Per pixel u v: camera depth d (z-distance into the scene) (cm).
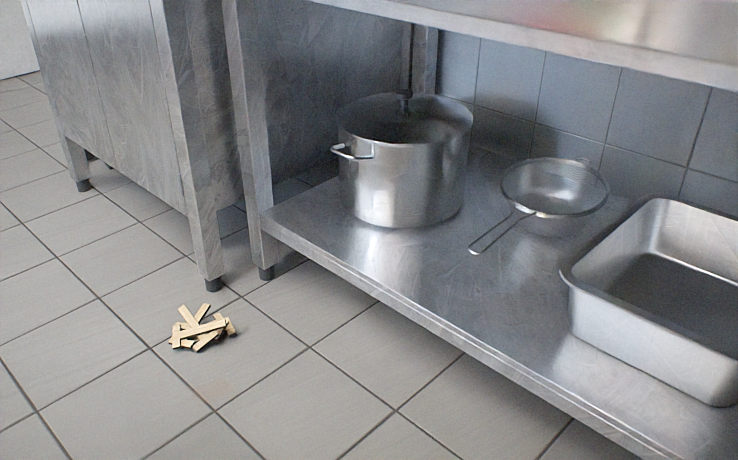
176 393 101.4
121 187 163.1
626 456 88.9
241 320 116.5
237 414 97.3
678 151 109.8
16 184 166.1
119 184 164.6
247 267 131.0
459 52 135.6
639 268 98.6
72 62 128.6
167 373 105.3
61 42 128.8
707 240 95.2
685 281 95.5
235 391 101.5
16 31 237.6
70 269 132.4
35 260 135.2
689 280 95.7
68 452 92.1
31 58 245.1
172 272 130.1
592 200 109.0
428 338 111.0
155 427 95.6
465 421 95.0
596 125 119.1
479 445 91.2
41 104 217.6
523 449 90.4
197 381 103.6
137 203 155.7
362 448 91.3
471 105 138.8
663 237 100.0
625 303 76.2
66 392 102.2
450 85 140.9
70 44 125.6
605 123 117.6
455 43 135.5
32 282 128.4
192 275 129.0
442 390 100.5
